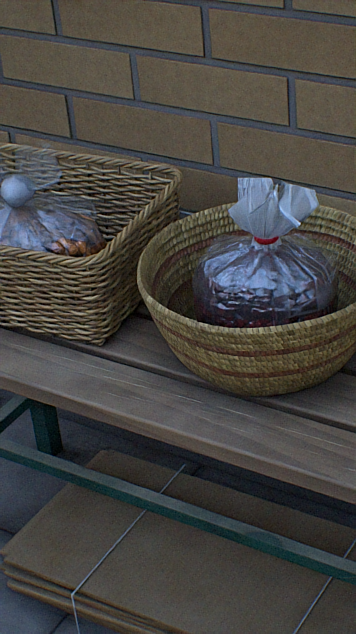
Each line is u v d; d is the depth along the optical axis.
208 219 1.474
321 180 1.557
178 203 1.570
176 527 1.737
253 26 1.495
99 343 1.464
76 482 1.753
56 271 1.409
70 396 1.392
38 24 1.675
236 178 1.628
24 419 2.095
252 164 1.602
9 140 1.819
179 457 1.978
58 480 1.955
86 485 1.744
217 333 1.267
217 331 1.265
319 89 1.490
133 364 1.444
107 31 1.618
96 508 1.784
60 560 1.702
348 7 1.414
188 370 1.413
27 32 1.696
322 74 1.477
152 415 1.349
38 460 1.778
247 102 1.557
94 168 1.612
